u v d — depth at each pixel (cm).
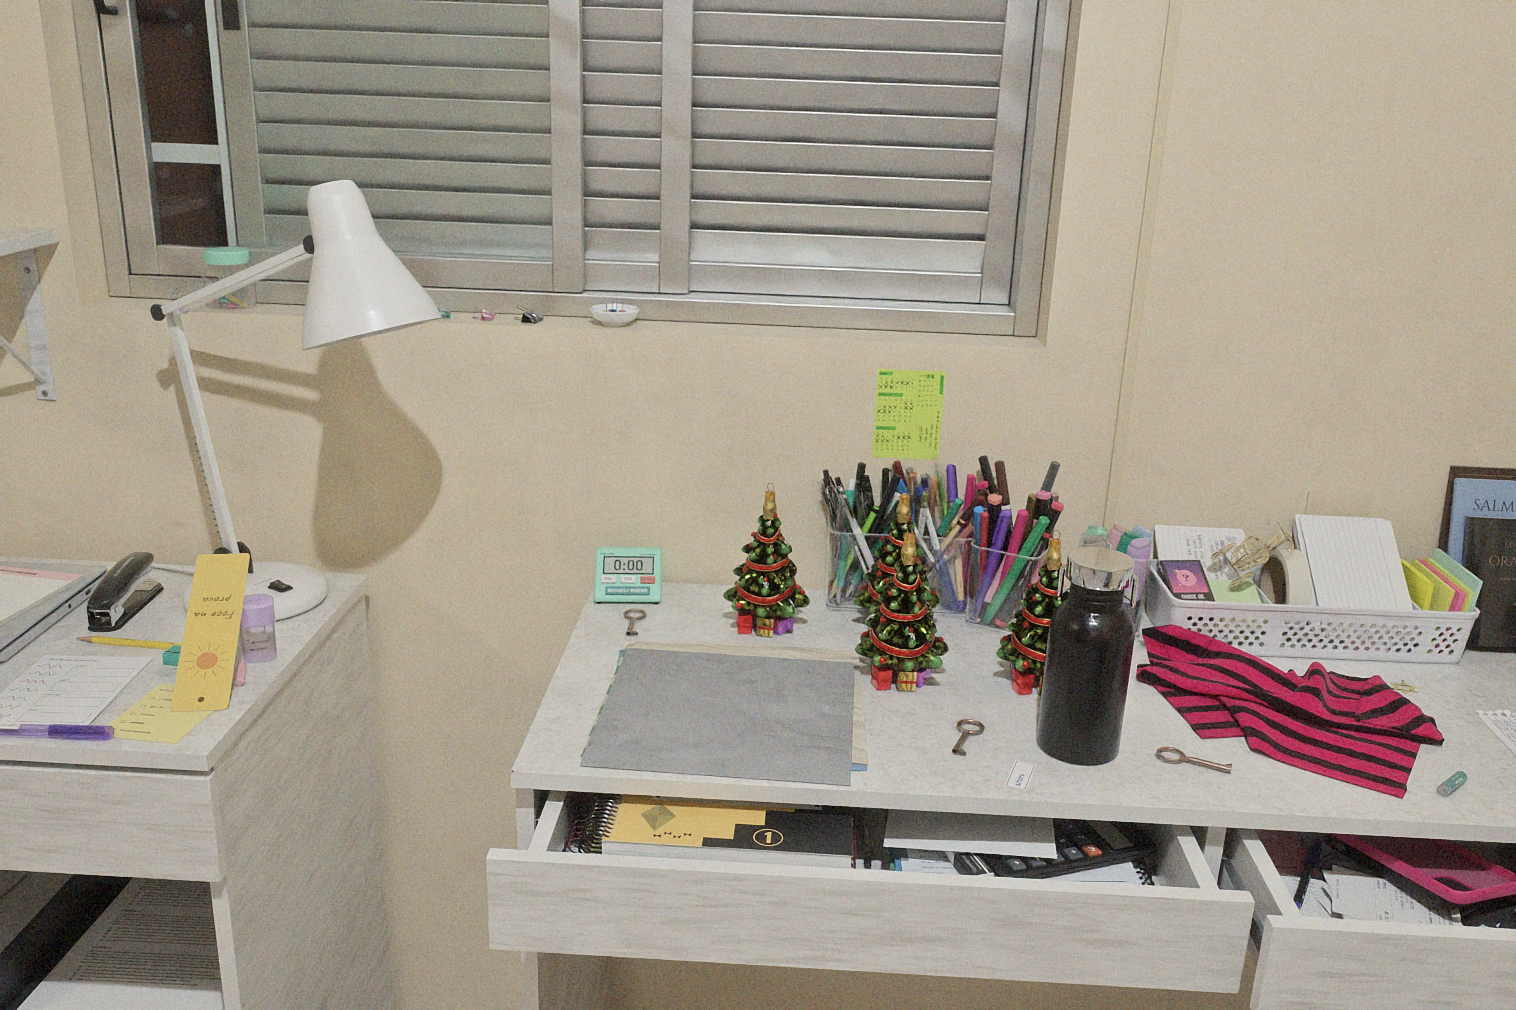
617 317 145.4
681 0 142.4
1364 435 145.4
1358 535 146.1
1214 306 141.6
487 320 148.1
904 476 148.5
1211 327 142.3
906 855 115.8
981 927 104.1
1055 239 141.1
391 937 173.1
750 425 148.2
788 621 140.9
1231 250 139.6
